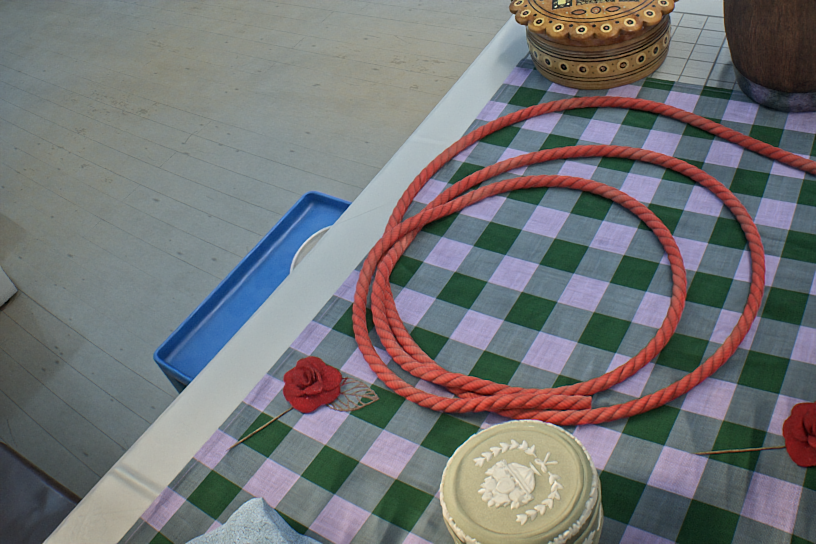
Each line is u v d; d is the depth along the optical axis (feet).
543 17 2.268
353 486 1.355
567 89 2.321
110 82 9.323
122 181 7.537
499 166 2.059
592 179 1.974
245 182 7.170
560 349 1.549
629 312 1.588
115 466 1.469
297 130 7.713
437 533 1.234
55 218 7.198
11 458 2.272
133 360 5.484
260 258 3.132
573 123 2.182
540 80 2.389
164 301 6.003
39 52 10.495
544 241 1.831
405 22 9.059
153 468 1.452
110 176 7.647
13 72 10.141
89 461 4.684
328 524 1.287
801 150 1.859
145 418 4.977
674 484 1.212
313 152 7.360
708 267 1.634
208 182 7.274
